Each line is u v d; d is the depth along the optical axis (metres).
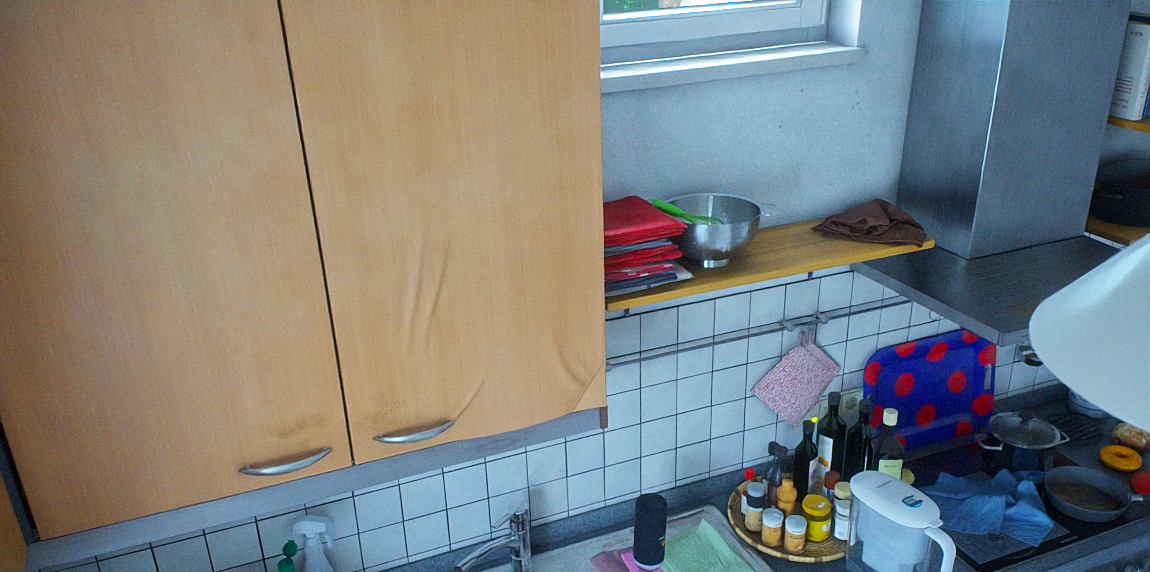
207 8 1.288
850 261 2.021
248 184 1.396
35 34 1.222
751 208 2.017
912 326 2.521
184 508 1.558
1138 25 2.209
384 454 1.663
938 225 2.211
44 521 1.470
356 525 2.071
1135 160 2.528
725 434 2.406
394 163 1.469
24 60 1.228
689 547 2.244
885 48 2.147
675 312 2.193
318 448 1.608
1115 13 2.032
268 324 1.490
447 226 1.543
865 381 2.495
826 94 2.132
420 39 1.413
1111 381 0.724
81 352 1.396
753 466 2.482
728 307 2.251
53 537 1.486
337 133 1.417
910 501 1.945
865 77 2.156
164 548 1.913
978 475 2.488
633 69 1.954
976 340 2.616
